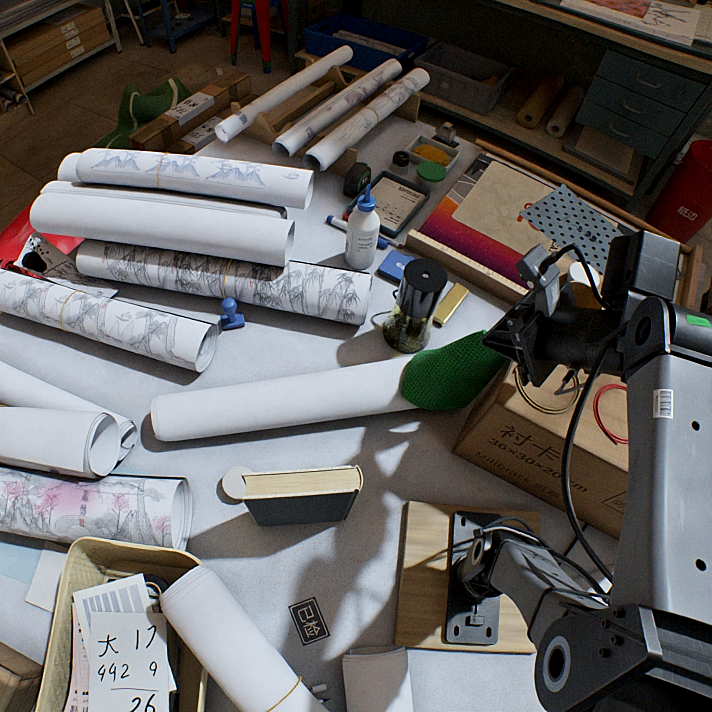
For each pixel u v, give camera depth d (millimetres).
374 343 824
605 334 383
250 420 693
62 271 916
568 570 609
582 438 517
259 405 694
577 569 400
